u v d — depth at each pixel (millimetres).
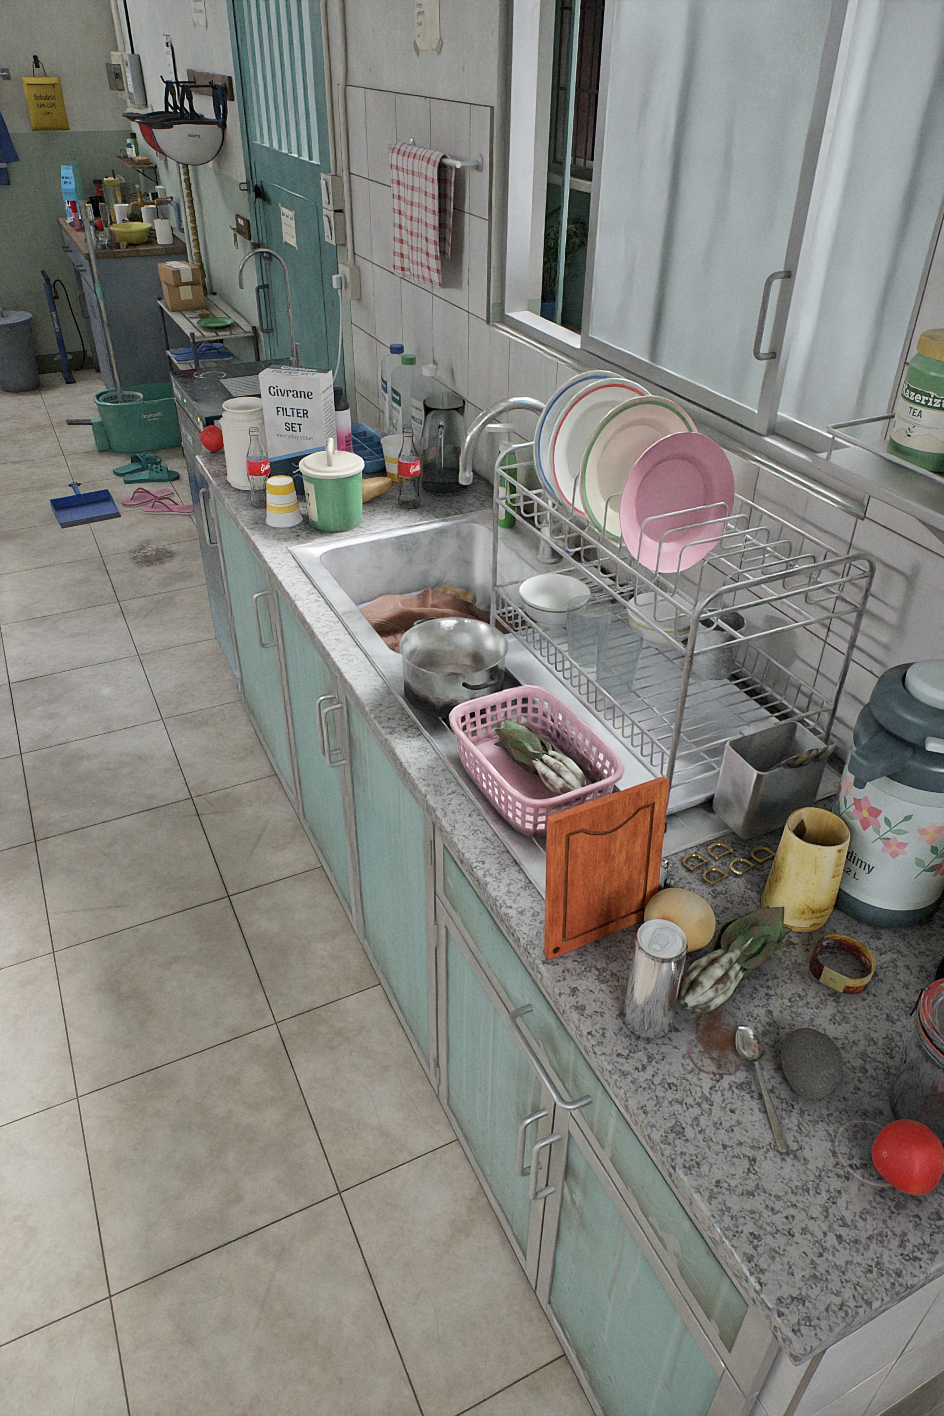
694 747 1316
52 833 2492
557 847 1031
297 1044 1986
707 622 1453
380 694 1554
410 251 2177
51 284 5511
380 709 1520
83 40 4999
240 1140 1813
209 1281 1610
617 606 1794
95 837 2482
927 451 1019
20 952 2173
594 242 1725
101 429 4653
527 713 1451
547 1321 1566
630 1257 1130
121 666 3142
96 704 2966
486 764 1282
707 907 1098
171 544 3881
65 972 2129
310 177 2906
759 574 1489
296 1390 1482
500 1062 1405
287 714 2220
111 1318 1562
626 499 1265
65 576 3647
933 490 991
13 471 4490
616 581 1238
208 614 3425
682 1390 1086
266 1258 1641
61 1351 1522
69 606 3461
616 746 1436
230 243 3954
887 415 1084
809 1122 953
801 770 1220
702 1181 903
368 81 2361
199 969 2140
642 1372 1188
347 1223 1690
